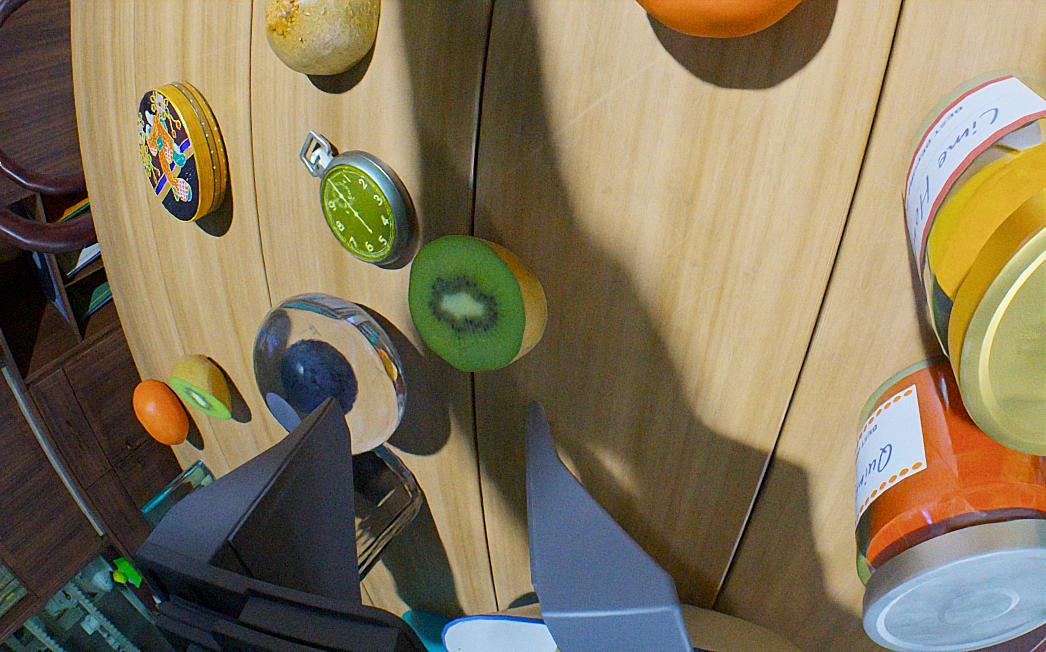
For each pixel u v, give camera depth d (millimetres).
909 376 233
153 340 322
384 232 245
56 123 841
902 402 214
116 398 930
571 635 64
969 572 132
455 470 281
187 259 290
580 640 65
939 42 219
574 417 262
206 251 284
